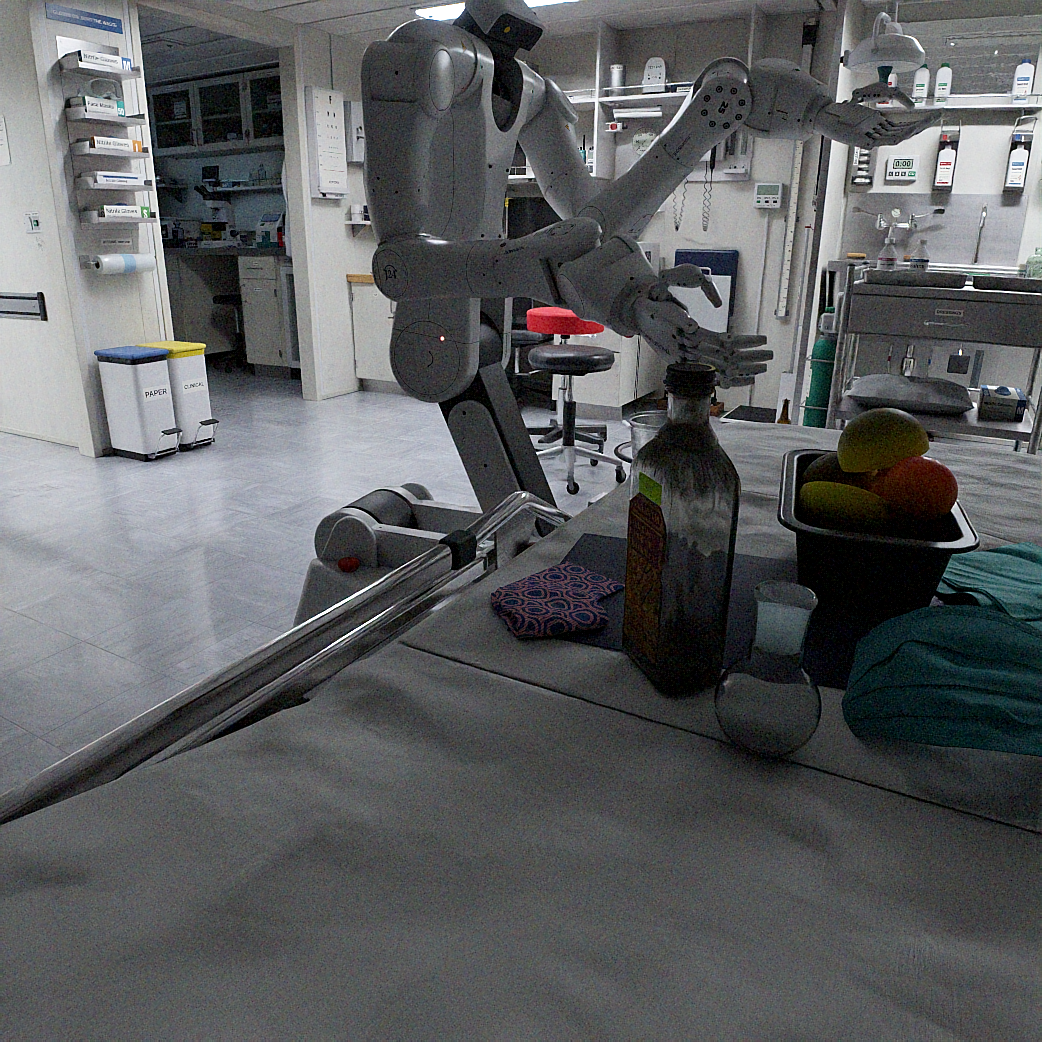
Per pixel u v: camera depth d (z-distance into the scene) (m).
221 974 0.279
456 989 0.286
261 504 2.982
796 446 1.190
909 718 0.458
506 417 1.395
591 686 0.548
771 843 0.402
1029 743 0.414
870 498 0.646
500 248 1.048
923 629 0.512
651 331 0.882
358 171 4.812
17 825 0.349
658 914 0.343
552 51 4.524
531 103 1.331
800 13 3.851
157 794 0.391
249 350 5.629
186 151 5.734
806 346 3.772
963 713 0.436
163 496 3.065
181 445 3.702
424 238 1.153
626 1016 0.281
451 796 0.423
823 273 3.846
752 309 4.427
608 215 1.331
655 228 4.554
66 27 3.105
